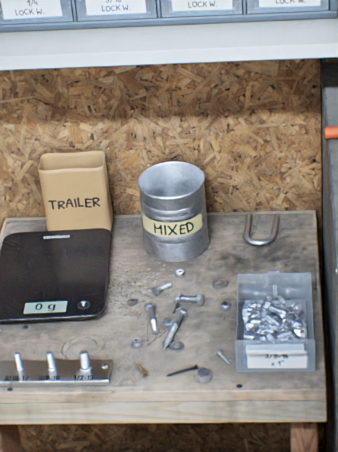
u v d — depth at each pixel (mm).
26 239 1883
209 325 1700
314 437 1659
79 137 1880
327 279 1749
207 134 1861
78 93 1838
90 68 1813
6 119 1872
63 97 1843
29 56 1545
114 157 1896
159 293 1770
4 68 1557
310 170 1883
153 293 1772
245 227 1882
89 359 1659
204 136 1863
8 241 1883
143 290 1780
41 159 1883
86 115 1858
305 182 1895
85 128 1870
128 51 1532
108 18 1593
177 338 1681
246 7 1587
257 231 1883
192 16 1577
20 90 1842
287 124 1841
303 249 1833
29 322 1738
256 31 1551
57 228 1900
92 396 1607
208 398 1594
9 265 1829
